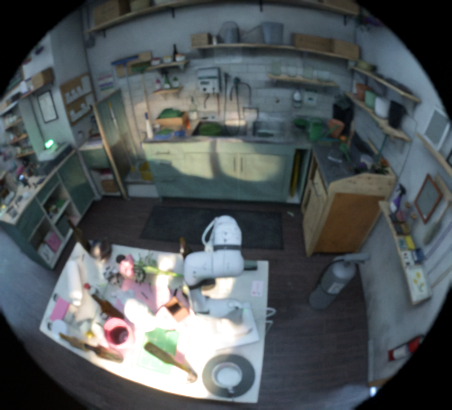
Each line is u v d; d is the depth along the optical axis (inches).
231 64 83.14
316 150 75.07
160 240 94.59
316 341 57.88
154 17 67.82
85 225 103.42
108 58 82.56
